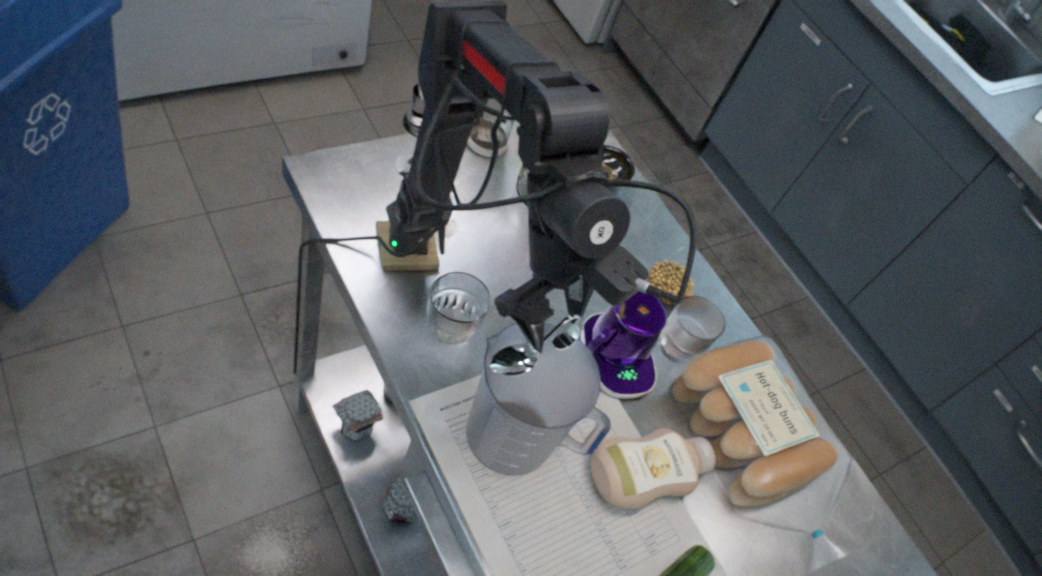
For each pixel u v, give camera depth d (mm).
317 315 1655
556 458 1114
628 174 1455
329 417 1809
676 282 1344
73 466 1789
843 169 2395
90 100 1799
